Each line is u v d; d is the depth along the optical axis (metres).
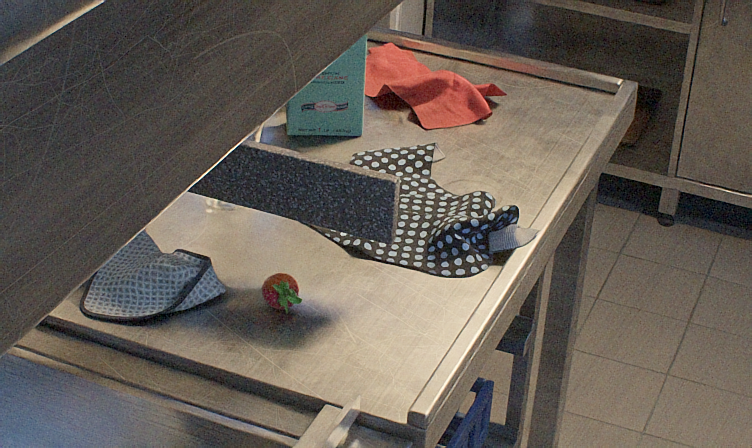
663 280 3.059
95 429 1.286
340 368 1.273
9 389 1.309
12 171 0.532
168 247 1.435
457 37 3.423
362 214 1.359
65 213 0.577
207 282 1.346
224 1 0.667
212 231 1.466
